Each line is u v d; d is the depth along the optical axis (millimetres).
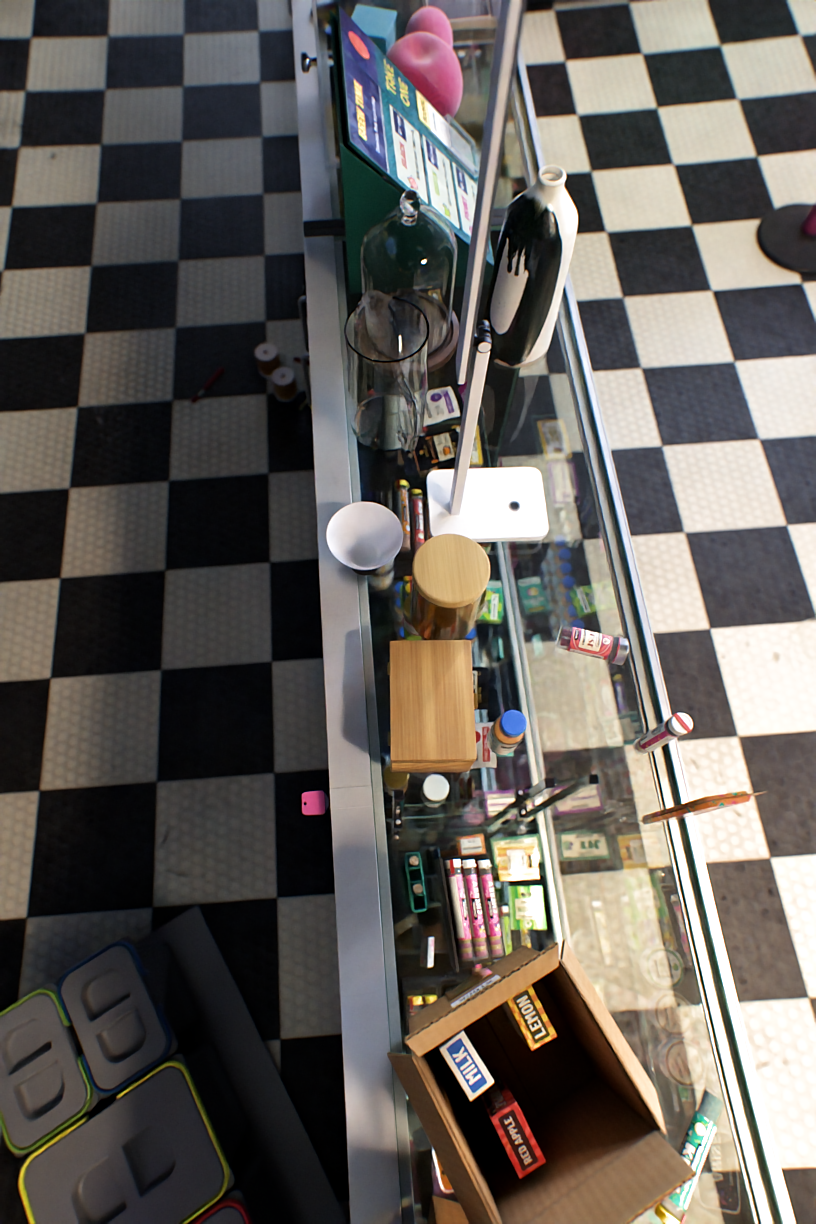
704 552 1907
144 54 2686
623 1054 530
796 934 1564
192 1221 1160
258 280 2281
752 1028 1500
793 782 1684
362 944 694
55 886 1617
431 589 690
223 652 1819
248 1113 1429
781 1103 1453
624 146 2483
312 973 1546
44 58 2676
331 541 790
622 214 2367
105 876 1624
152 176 2458
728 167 2436
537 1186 525
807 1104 1452
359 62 876
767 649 1805
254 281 2279
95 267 2308
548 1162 549
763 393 2095
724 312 2209
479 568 698
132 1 2792
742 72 2602
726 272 2268
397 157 870
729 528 1933
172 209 2400
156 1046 1235
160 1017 1250
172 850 1643
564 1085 647
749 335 2175
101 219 2386
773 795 1673
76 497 1992
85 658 1817
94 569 1909
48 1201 1161
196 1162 1175
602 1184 479
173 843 1649
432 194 907
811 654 1799
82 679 1797
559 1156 548
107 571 1907
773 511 1951
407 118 926
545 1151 568
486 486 856
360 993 678
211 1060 1412
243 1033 1480
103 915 1594
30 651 1826
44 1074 1245
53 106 2586
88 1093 1210
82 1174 1189
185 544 1934
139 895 1608
